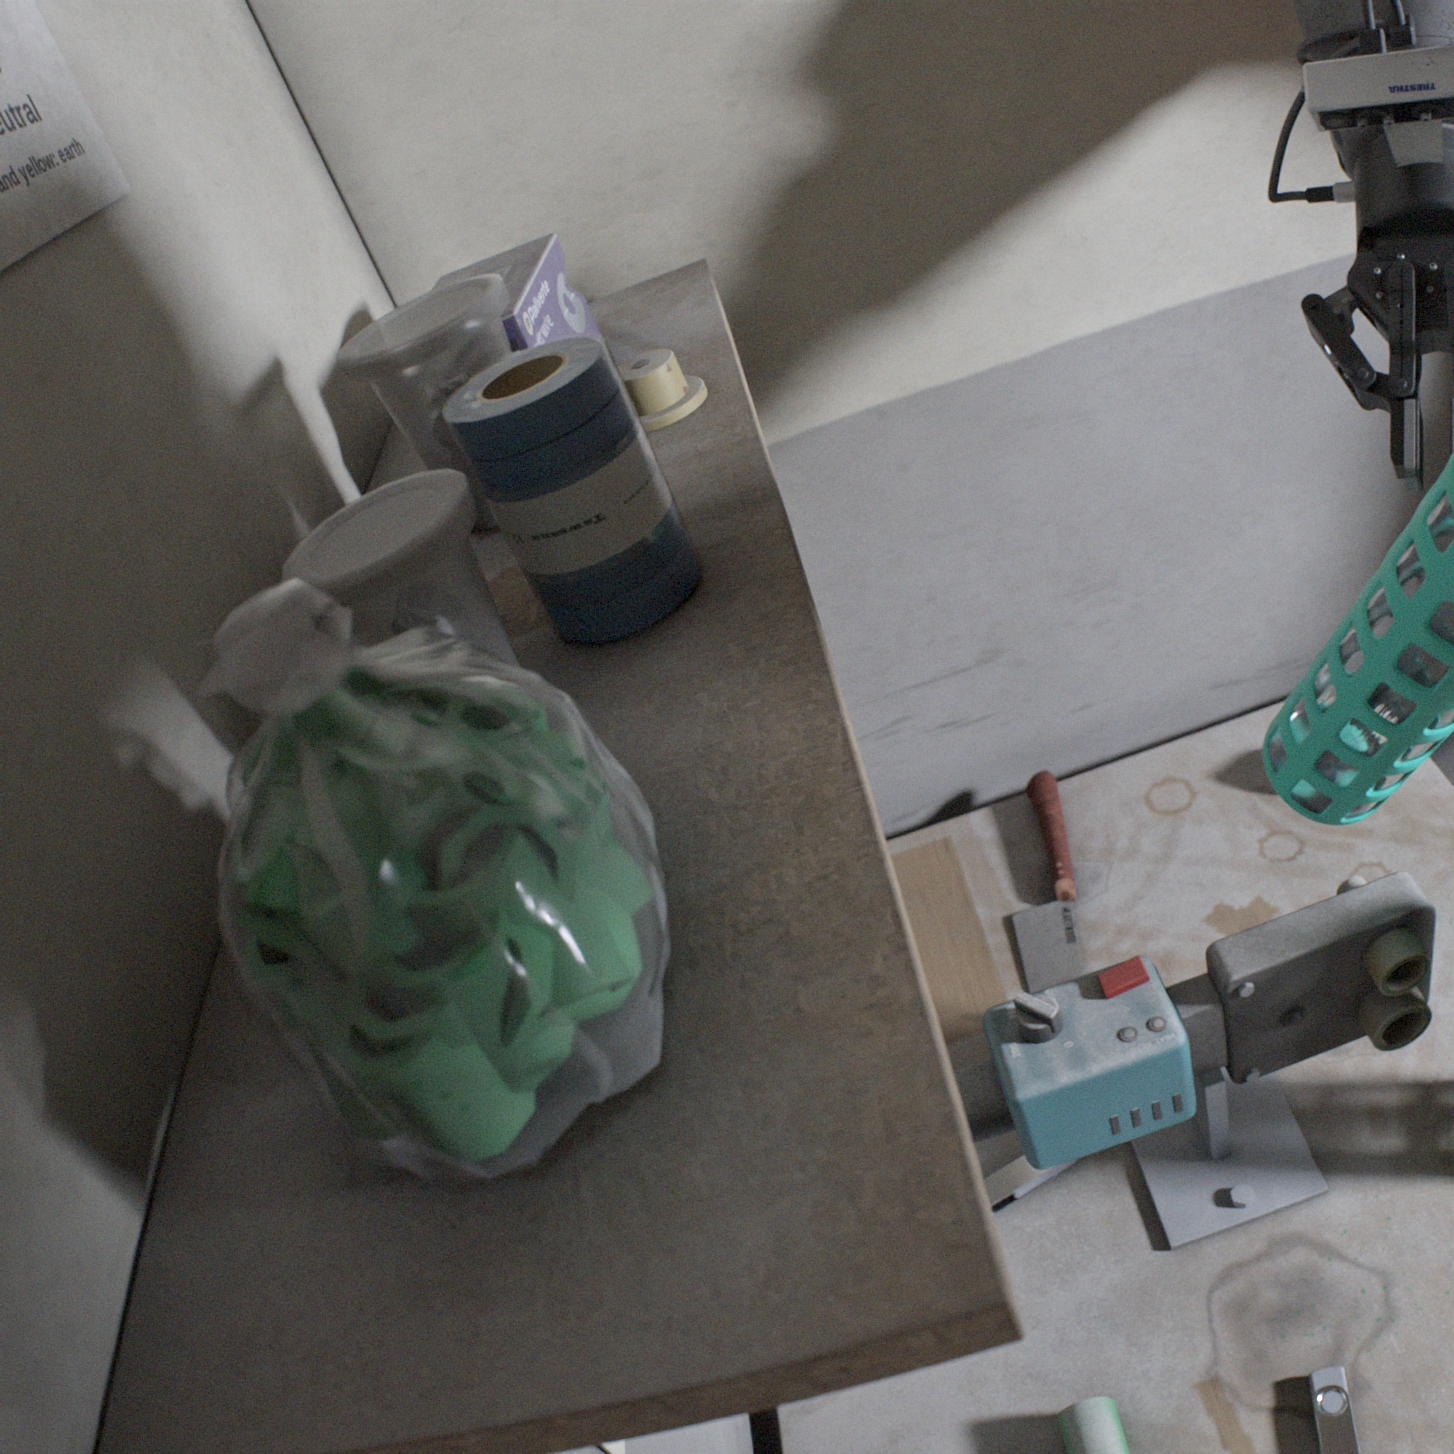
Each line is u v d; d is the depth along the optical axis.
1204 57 0.723
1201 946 0.838
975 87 0.728
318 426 0.583
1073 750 1.049
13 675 0.303
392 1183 0.265
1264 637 1.000
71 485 0.356
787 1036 0.261
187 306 0.474
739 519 0.448
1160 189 0.775
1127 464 0.896
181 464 0.433
